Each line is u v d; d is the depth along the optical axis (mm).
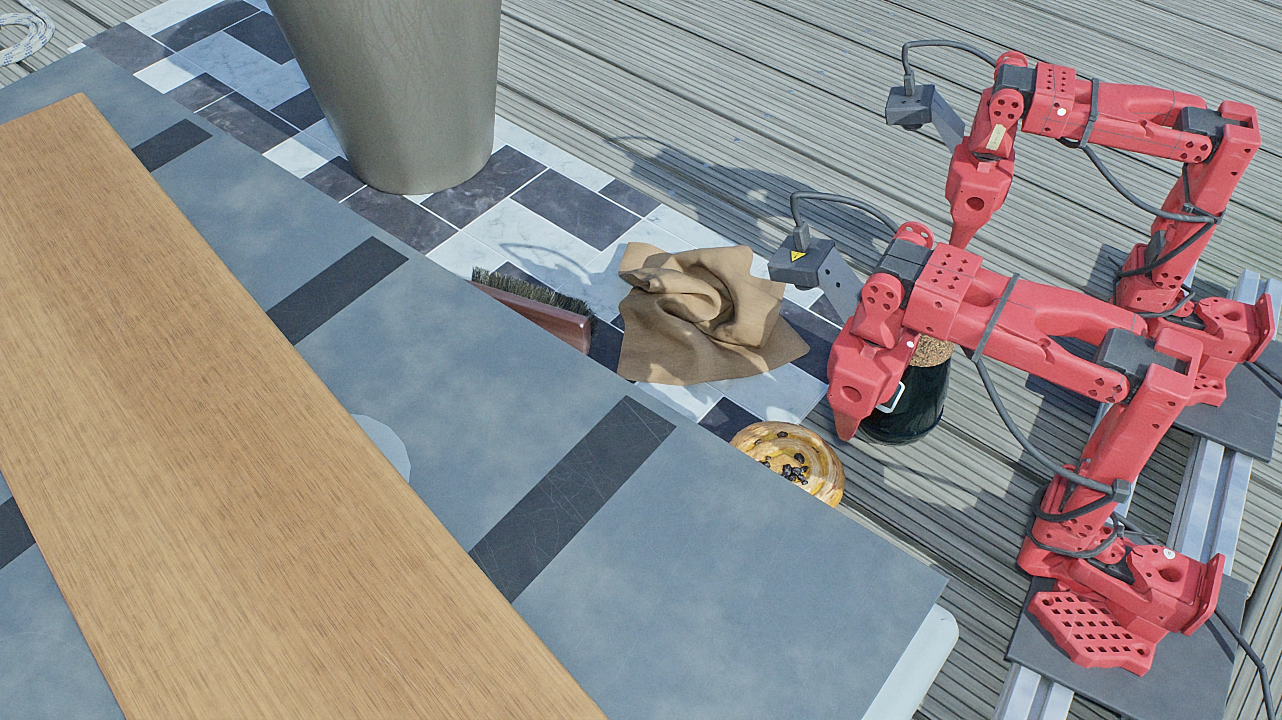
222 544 504
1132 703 634
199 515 515
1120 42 1258
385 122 958
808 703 467
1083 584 662
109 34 1269
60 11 1315
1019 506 791
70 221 672
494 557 519
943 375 756
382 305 642
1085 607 664
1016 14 1302
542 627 493
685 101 1163
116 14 1308
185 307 617
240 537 506
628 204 1035
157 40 1257
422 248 990
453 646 467
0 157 722
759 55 1231
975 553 762
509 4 1314
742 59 1224
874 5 1313
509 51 1236
